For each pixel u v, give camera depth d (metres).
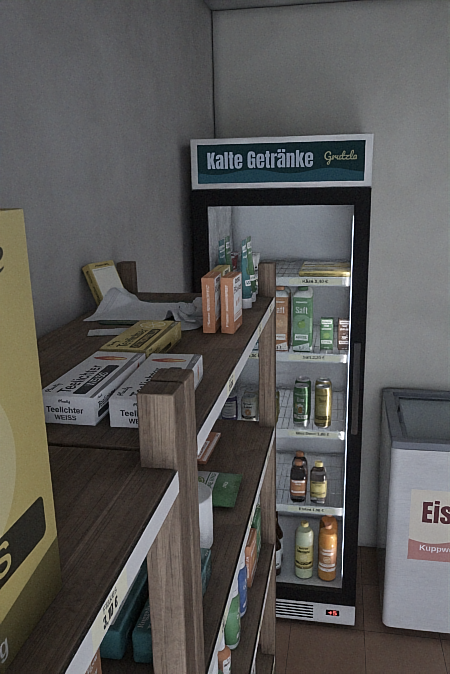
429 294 2.707
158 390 0.611
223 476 1.271
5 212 0.355
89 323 1.247
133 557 0.487
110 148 1.505
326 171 2.054
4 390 0.358
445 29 2.433
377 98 2.543
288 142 2.053
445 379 2.791
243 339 1.100
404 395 2.768
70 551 0.486
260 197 2.113
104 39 1.449
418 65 2.483
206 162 2.120
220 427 1.570
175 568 0.649
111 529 0.515
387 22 2.464
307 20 2.516
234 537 1.092
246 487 1.266
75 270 1.325
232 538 1.089
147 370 0.819
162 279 1.973
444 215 2.612
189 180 2.284
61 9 1.228
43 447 0.408
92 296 1.420
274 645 1.737
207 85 2.538
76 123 1.311
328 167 2.050
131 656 0.826
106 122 1.475
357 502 2.340
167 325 1.064
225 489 1.220
